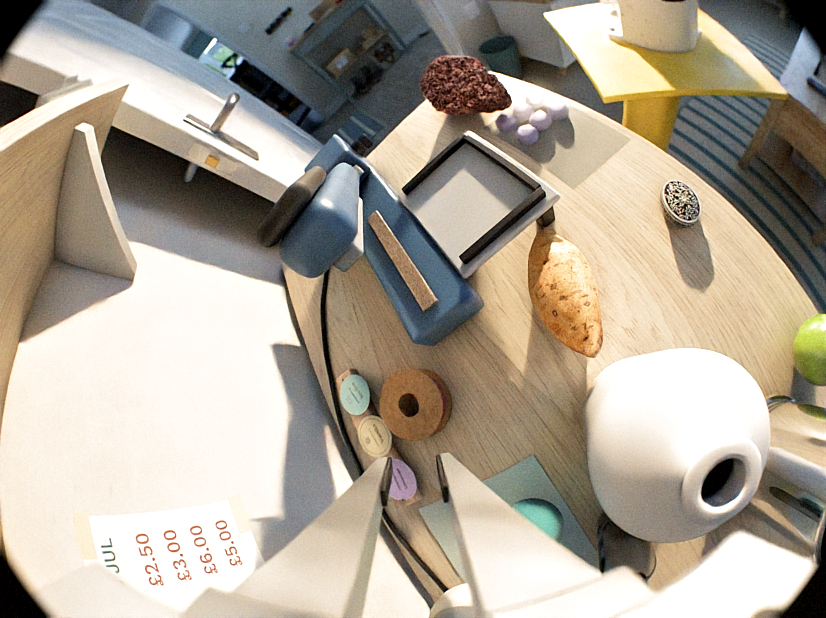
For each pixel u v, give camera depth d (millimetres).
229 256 396
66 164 91
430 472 241
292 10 1239
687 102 631
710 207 141
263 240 128
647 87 199
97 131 123
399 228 268
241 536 151
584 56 253
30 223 66
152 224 283
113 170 245
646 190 179
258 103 775
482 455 219
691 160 642
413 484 232
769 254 103
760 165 434
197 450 180
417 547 225
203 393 224
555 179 232
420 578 211
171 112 235
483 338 244
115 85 110
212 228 399
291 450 263
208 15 928
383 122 1715
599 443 88
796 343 70
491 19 933
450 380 252
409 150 352
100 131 130
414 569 218
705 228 144
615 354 178
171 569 87
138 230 255
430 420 231
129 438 132
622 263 187
